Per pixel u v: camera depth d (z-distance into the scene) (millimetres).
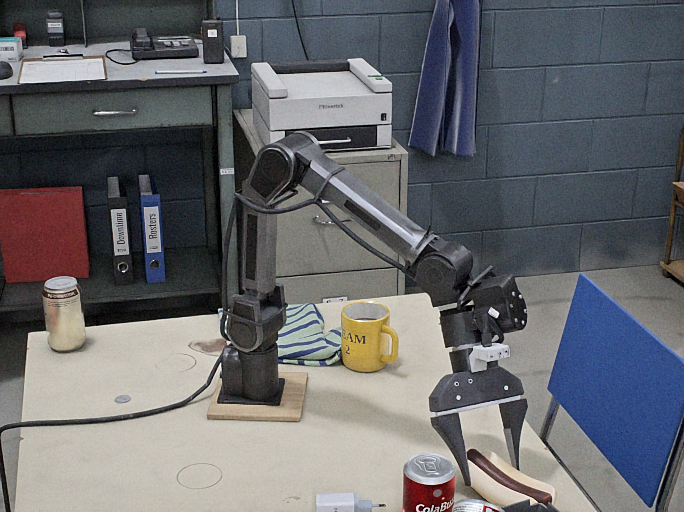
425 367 1770
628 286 3920
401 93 3625
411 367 1770
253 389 1635
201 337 1875
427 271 1406
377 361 1747
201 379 1731
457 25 3445
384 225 1427
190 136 3520
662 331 3566
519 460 1508
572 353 1997
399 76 3601
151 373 1750
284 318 1640
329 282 3130
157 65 2911
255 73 3153
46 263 3325
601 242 4024
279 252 3059
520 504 1289
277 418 1605
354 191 1442
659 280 3973
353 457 1515
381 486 1448
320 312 1946
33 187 3468
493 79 3680
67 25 3291
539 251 3979
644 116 3863
